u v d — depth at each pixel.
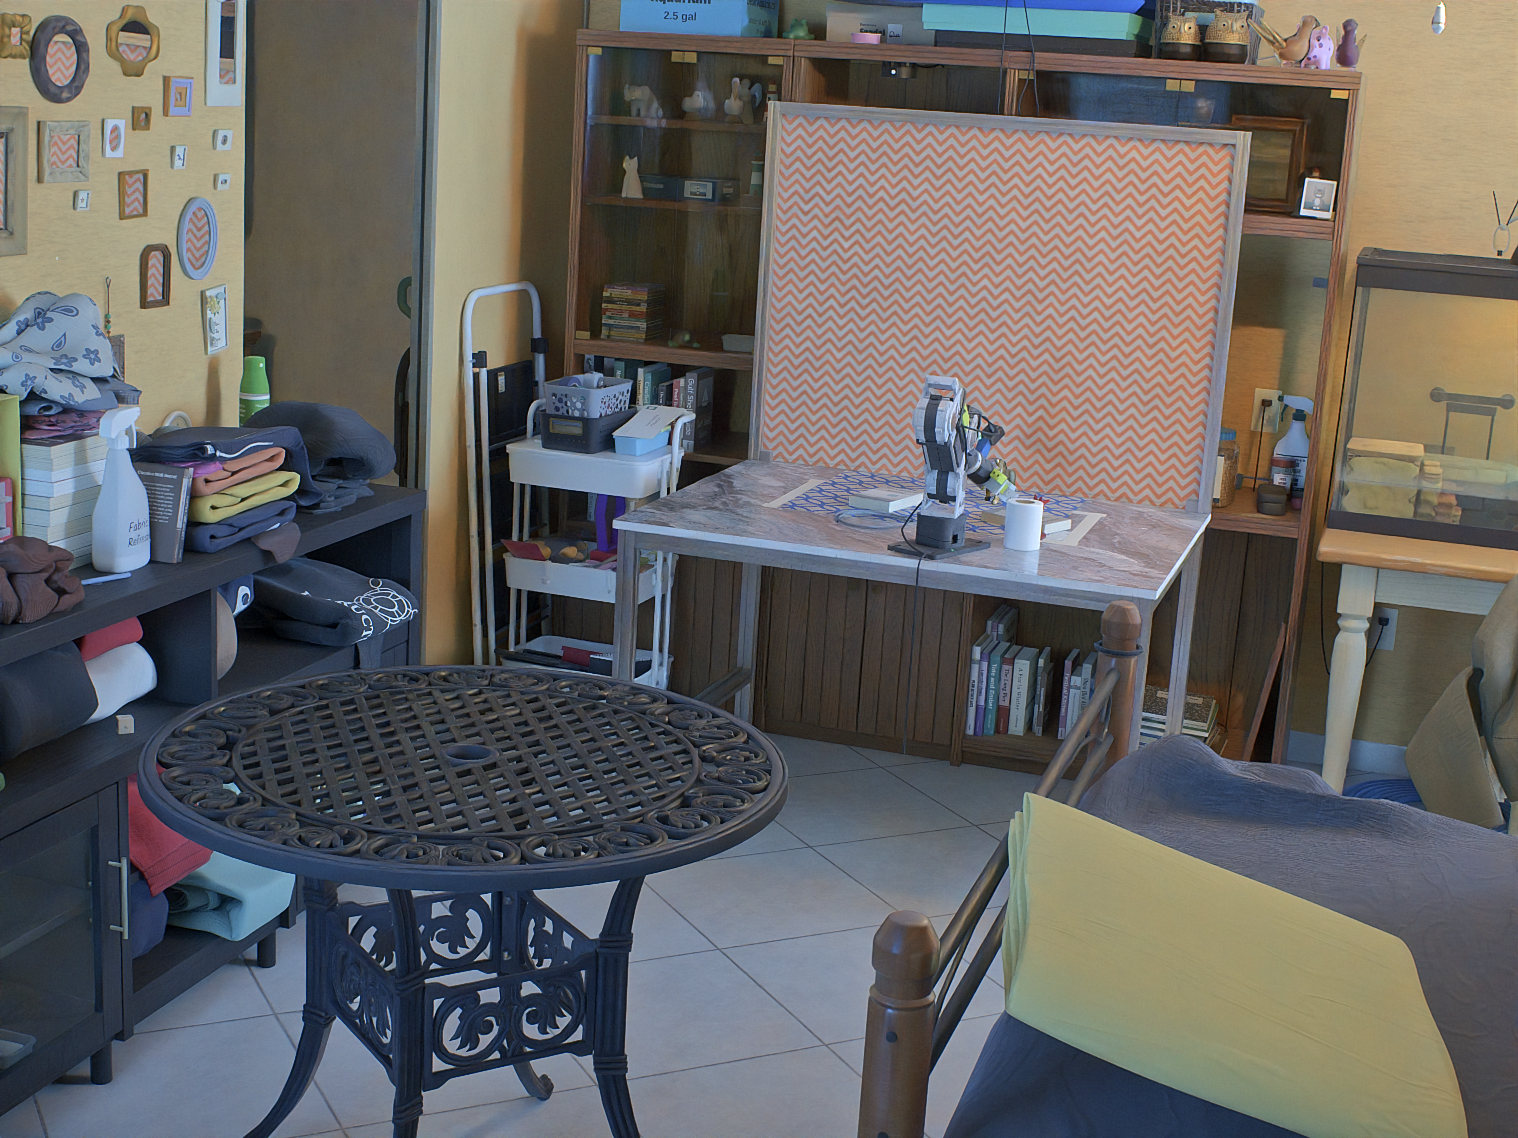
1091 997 2.031
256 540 3.587
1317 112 5.155
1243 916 2.336
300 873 2.474
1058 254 4.914
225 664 3.653
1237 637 5.486
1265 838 3.026
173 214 3.937
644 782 2.816
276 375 6.324
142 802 3.436
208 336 4.092
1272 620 5.448
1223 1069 2.006
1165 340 4.871
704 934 4.180
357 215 6.127
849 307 5.110
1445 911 2.780
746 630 5.331
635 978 3.952
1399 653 5.417
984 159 4.927
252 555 3.547
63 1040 3.201
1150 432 4.926
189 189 3.978
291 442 3.693
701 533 4.361
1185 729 5.230
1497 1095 2.246
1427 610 5.372
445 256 5.126
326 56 6.056
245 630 4.019
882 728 5.390
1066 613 5.623
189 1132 3.269
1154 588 4.084
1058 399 4.984
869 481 5.042
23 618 2.997
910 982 1.948
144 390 3.921
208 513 3.488
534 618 5.961
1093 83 5.317
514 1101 3.442
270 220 6.224
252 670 3.756
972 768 5.333
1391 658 5.426
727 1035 3.735
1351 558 4.610
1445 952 2.639
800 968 4.043
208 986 3.798
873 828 4.850
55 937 3.374
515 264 5.528
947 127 4.941
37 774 3.141
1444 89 5.103
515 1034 2.851
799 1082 3.571
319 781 2.743
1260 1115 2.000
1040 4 4.897
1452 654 5.373
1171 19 4.824
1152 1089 2.221
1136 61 4.837
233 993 3.776
